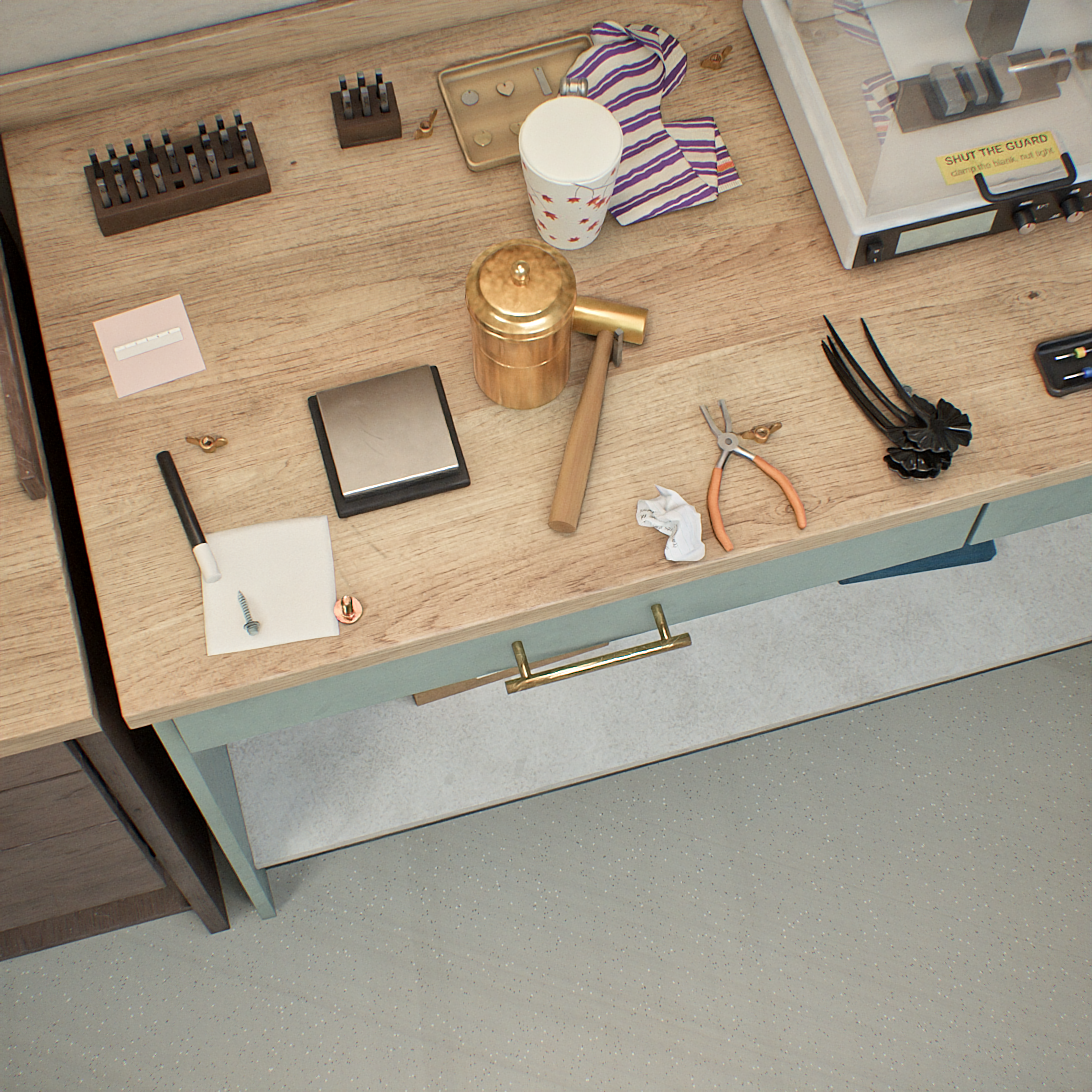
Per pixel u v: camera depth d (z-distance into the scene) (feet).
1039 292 6.099
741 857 8.458
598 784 8.572
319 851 7.907
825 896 8.397
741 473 5.868
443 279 6.103
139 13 6.035
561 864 8.443
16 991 8.229
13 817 6.191
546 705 8.082
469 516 5.813
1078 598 8.265
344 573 5.745
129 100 6.321
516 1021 8.199
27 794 6.042
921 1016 8.213
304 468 5.867
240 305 6.066
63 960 8.278
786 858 8.457
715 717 8.067
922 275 6.118
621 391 5.965
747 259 6.135
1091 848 8.478
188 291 6.083
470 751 8.009
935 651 8.176
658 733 8.041
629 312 5.946
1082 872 8.439
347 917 8.354
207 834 8.410
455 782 7.961
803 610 8.239
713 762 8.611
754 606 8.245
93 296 6.076
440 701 8.086
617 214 6.162
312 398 5.907
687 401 5.954
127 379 5.968
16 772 5.851
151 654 5.651
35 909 7.121
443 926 8.342
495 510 5.821
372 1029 8.183
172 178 6.102
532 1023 8.196
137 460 5.874
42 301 6.069
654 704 8.086
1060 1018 8.212
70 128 6.300
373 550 5.772
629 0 6.492
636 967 8.283
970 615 8.235
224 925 8.253
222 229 6.165
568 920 8.355
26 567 5.676
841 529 5.816
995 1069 8.134
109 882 7.073
